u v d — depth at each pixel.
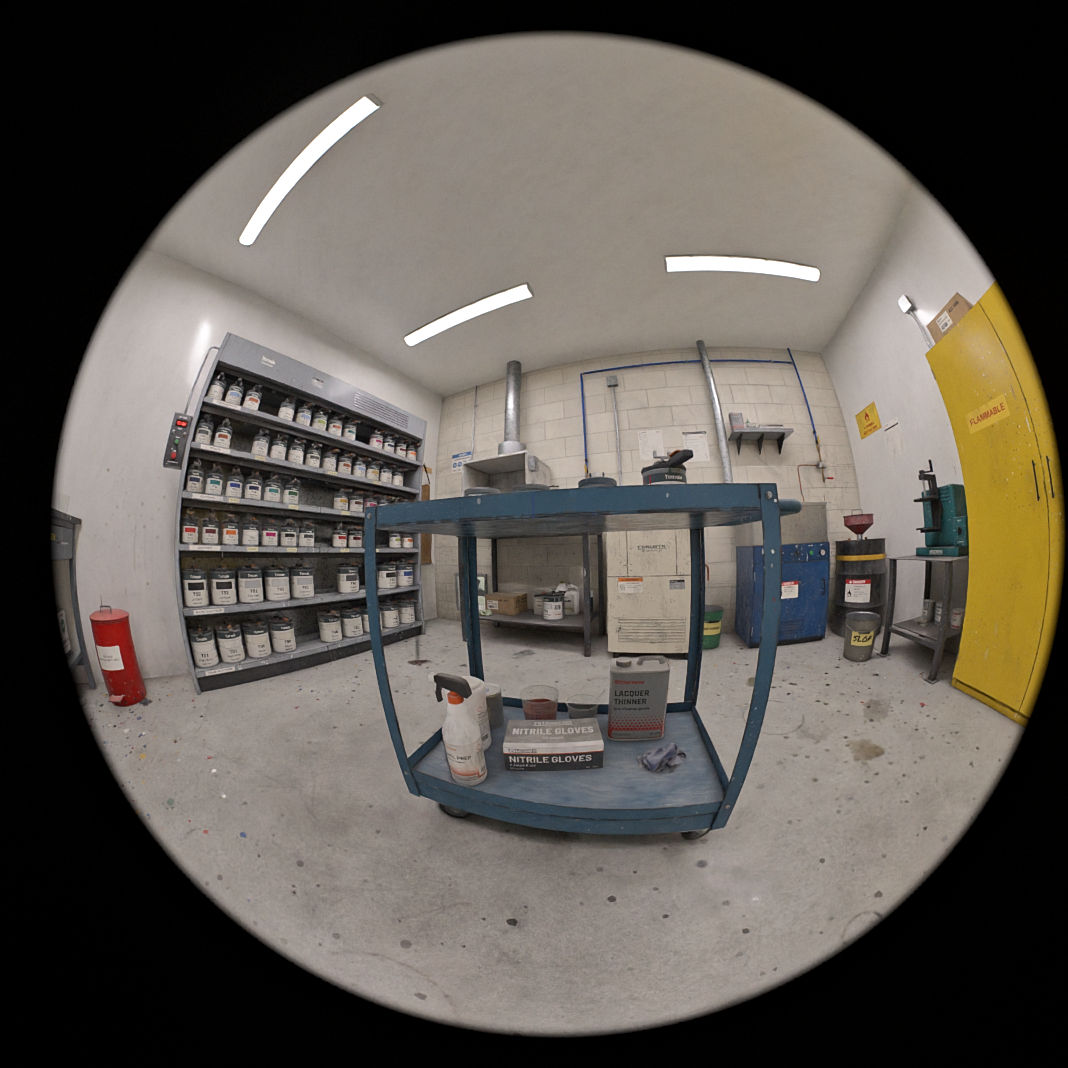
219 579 0.803
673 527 0.737
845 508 1.747
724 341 2.074
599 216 0.986
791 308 1.380
